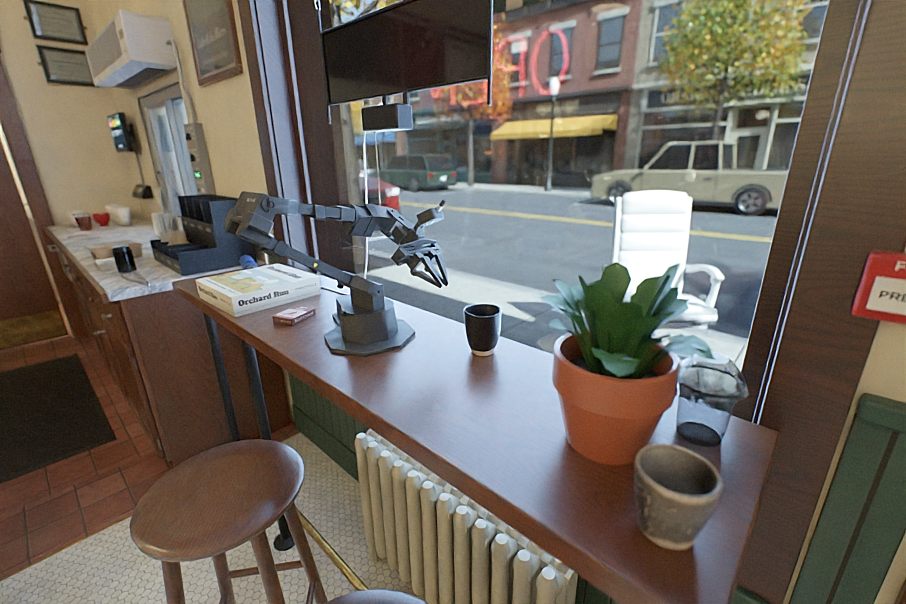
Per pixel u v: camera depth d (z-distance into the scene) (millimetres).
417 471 1184
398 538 1258
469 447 622
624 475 564
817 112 619
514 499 526
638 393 515
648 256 2695
